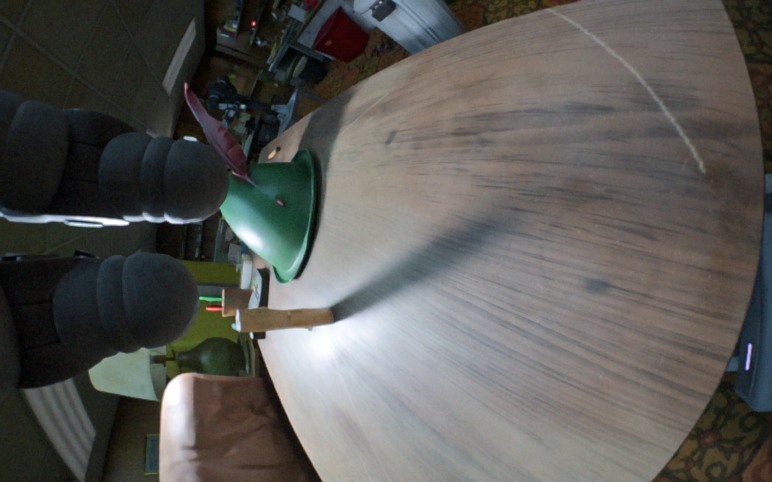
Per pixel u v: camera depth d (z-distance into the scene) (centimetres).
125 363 37.4
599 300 7.3
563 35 8.7
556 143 9.5
